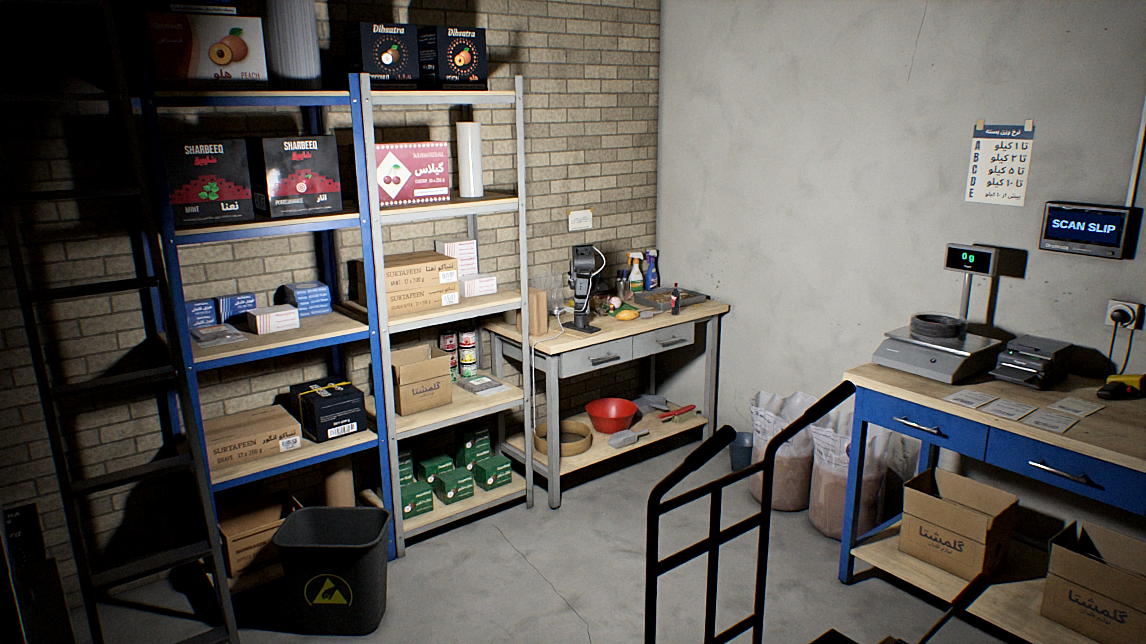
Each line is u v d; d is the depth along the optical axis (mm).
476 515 3527
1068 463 2256
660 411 4216
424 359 3414
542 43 3627
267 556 2934
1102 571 2374
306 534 2858
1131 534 2702
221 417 2965
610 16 3832
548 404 3440
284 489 3174
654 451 4152
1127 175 2531
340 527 2859
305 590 2678
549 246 3897
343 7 3043
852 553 2941
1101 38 2523
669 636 2718
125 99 2261
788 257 3647
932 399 2533
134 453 2915
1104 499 2197
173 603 2926
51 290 2155
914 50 3011
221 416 3083
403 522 3243
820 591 2958
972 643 2668
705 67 3846
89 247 2689
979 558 2693
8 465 2677
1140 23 2435
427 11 3255
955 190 2979
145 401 2901
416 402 3226
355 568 2639
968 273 2837
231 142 2574
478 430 3621
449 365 3285
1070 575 2458
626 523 3448
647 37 4002
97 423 2818
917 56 3006
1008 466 2395
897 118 3112
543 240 3866
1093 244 2602
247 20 2533
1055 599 2510
